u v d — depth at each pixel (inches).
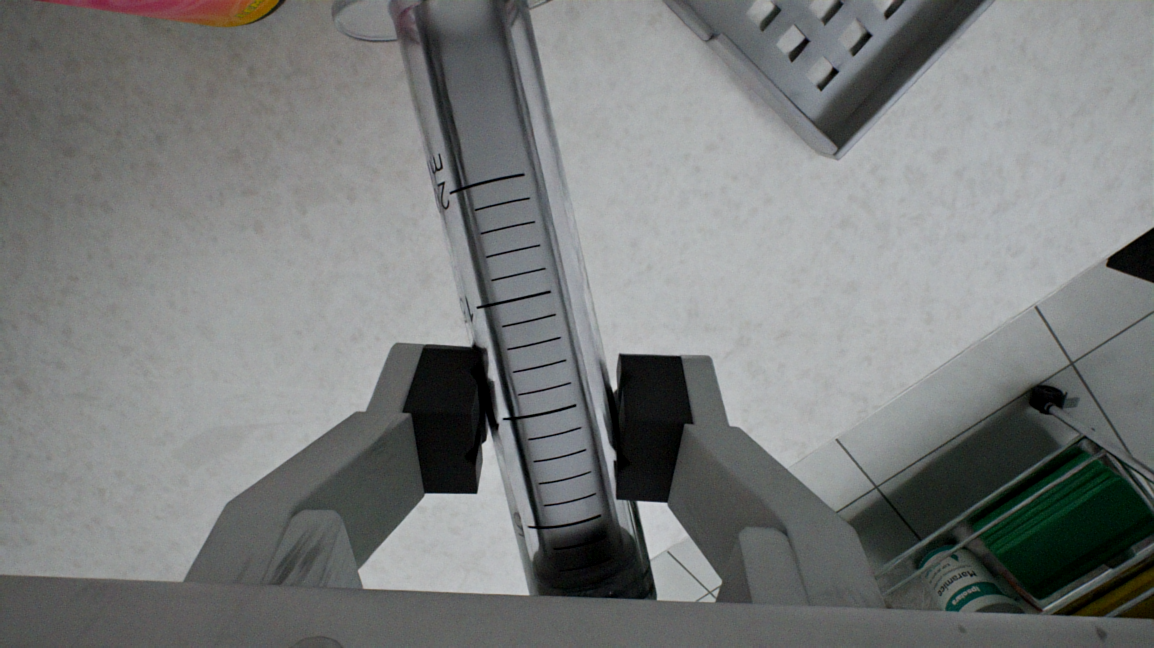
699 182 8.61
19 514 10.67
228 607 2.11
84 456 10.24
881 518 54.23
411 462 3.49
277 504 2.77
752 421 10.02
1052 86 8.16
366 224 8.82
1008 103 8.24
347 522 3.16
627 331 9.43
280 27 7.89
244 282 9.14
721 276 9.12
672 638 2.07
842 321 9.38
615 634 2.08
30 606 2.09
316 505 2.90
